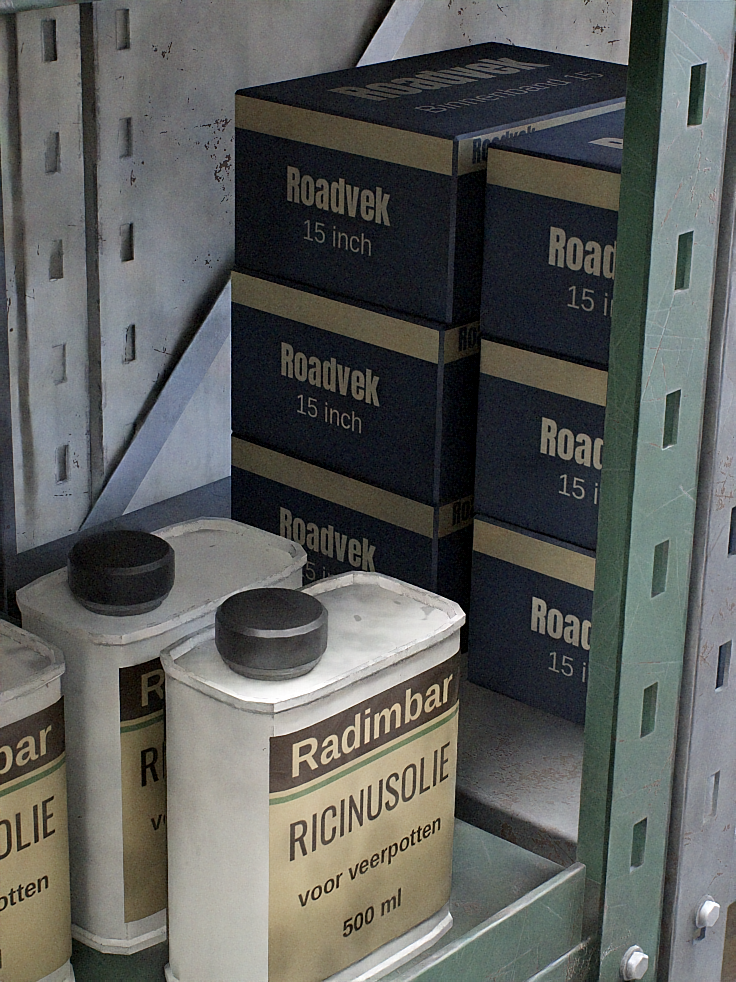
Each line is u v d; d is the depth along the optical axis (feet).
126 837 2.299
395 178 2.808
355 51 3.693
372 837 2.243
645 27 2.171
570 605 2.808
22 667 2.159
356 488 2.998
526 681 2.893
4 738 2.108
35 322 3.298
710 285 2.200
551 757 2.776
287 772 2.117
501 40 3.983
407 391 2.880
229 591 2.314
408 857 2.300
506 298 2.742
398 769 2.245
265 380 3.063
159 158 3.414
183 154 3.451
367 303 2.901
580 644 2.815
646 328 2.131
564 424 2.739
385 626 2.265
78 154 3.276
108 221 3.357
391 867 2.282
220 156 3.514
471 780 2.717
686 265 2.166
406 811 2.275
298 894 2.178
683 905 2.511
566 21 4.117
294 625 2.128
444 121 2.806
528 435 2.780
